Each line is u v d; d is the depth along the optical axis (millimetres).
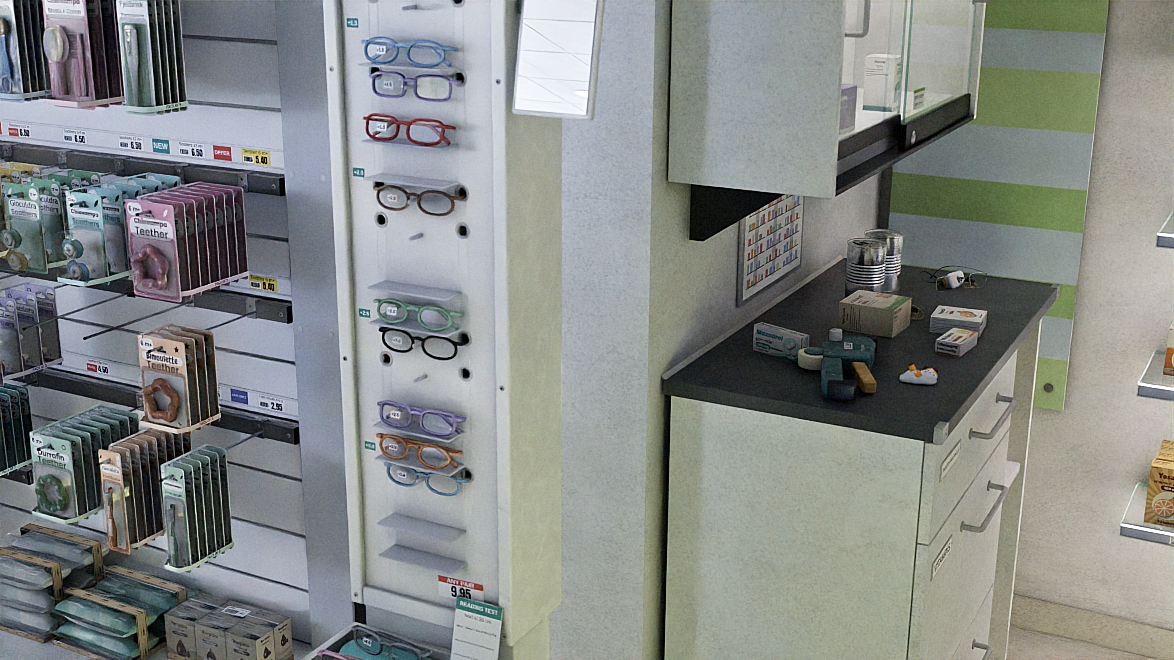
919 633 2170
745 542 2273
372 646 2067
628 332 2217
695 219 2264
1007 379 2504
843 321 2519
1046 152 3011
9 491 3003
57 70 2239
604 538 2341
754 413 2205
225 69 2426
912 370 2249
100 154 2625
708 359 2364
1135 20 2882
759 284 2586
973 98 2774
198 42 2439
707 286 2387
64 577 2719
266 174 2448
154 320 2665
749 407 2203
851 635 2225
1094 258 3042
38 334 2579
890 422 2099
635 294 2193
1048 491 3222
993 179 3078
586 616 2400
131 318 2693
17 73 2300
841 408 2143
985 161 3076
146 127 2547
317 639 2630
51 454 2507
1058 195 3022
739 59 2067
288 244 2460
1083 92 2944
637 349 2217
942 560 2220
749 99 2076
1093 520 3190
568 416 2312
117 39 2294
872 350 2312
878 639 2205
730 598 2314
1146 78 2900
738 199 2220
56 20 2229
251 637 2541
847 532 2182
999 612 3045
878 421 2107
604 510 2326
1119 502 3152
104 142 2600
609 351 2242
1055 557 3255
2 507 3029
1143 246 2988
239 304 2502
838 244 3004
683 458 2287
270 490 2636
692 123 2128
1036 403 3160
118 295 2594
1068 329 3085
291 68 2316
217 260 2325
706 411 2245
